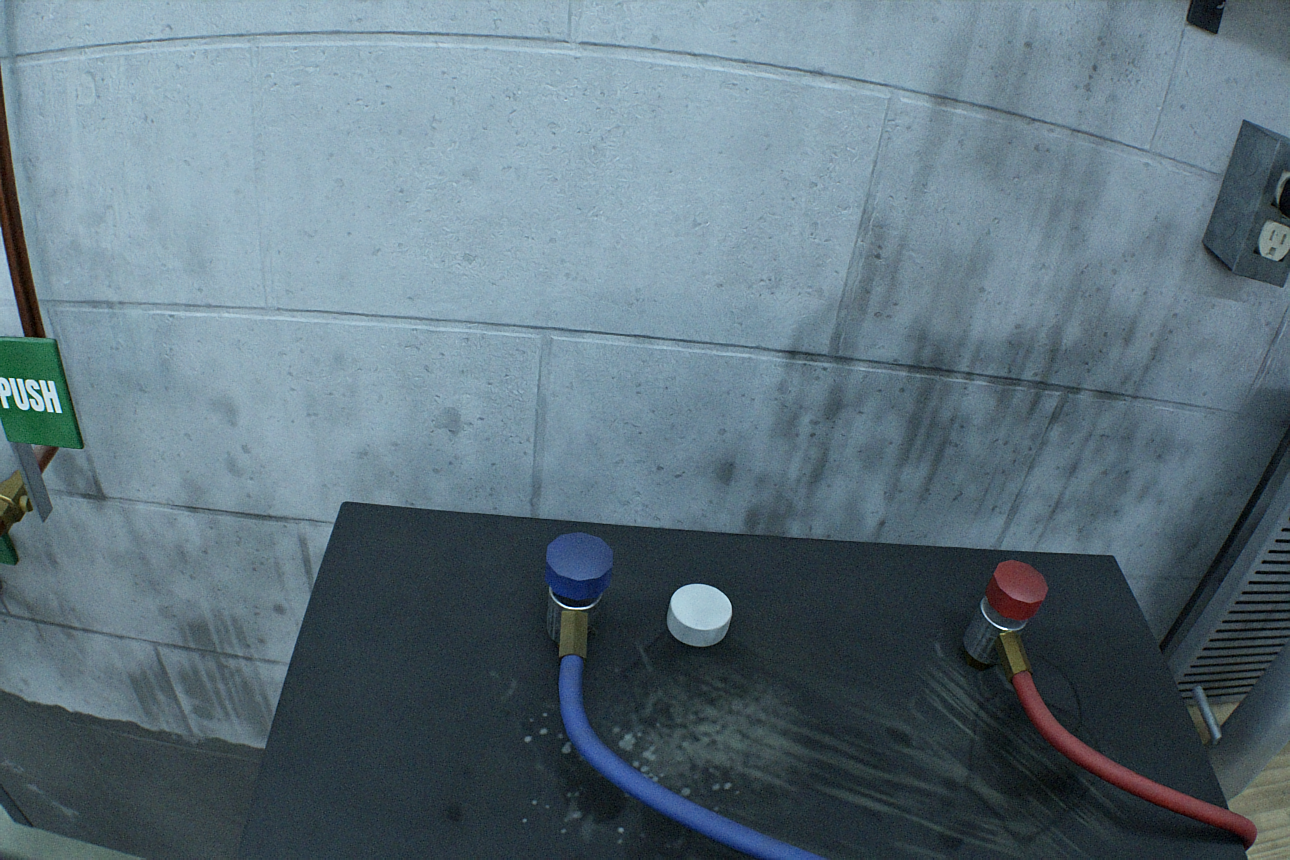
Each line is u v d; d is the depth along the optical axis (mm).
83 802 1067
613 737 434
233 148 522
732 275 591
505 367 632
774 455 683
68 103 488
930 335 619
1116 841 398
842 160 540
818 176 547
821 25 486
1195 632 676
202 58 482
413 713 429
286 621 797
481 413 656
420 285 591
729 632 499
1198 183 537
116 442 665
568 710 394
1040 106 511
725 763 428
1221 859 385
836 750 440
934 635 512
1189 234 562
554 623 456
